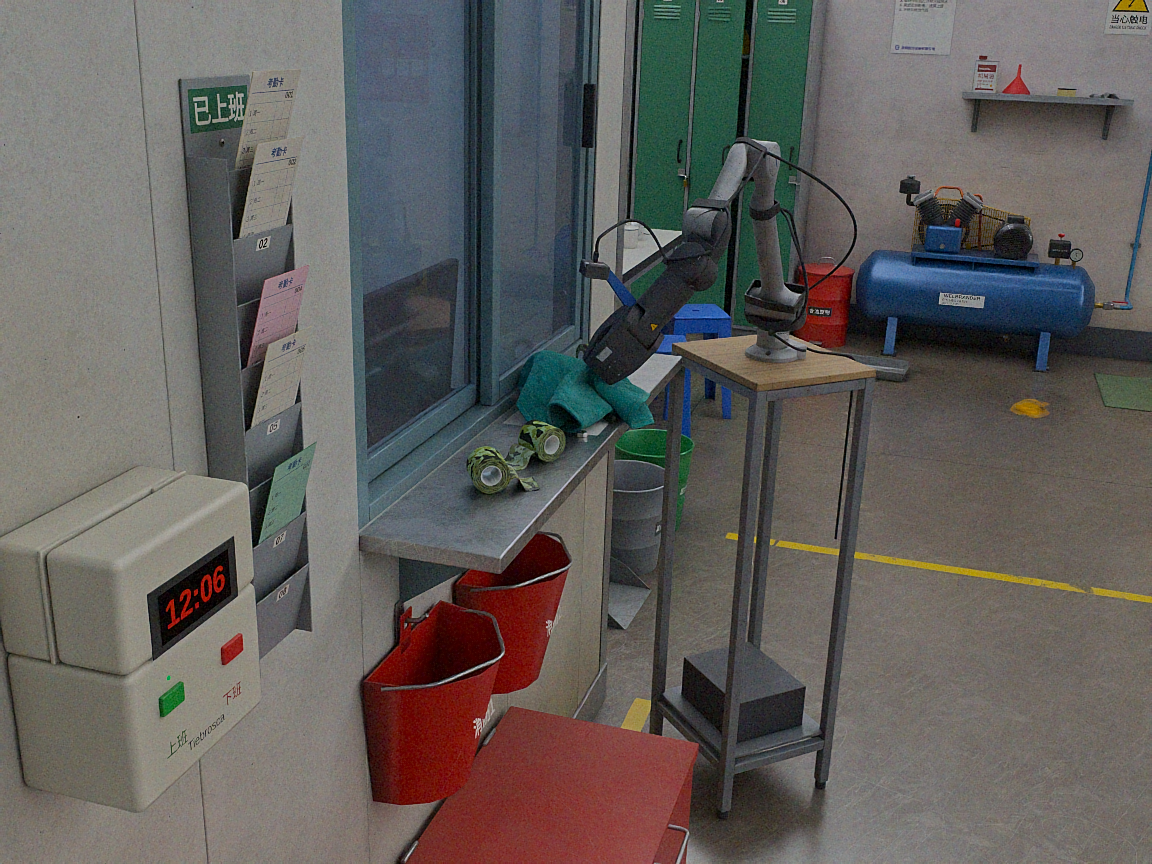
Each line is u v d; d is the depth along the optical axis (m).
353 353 1.518
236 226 1.166
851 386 2.387
